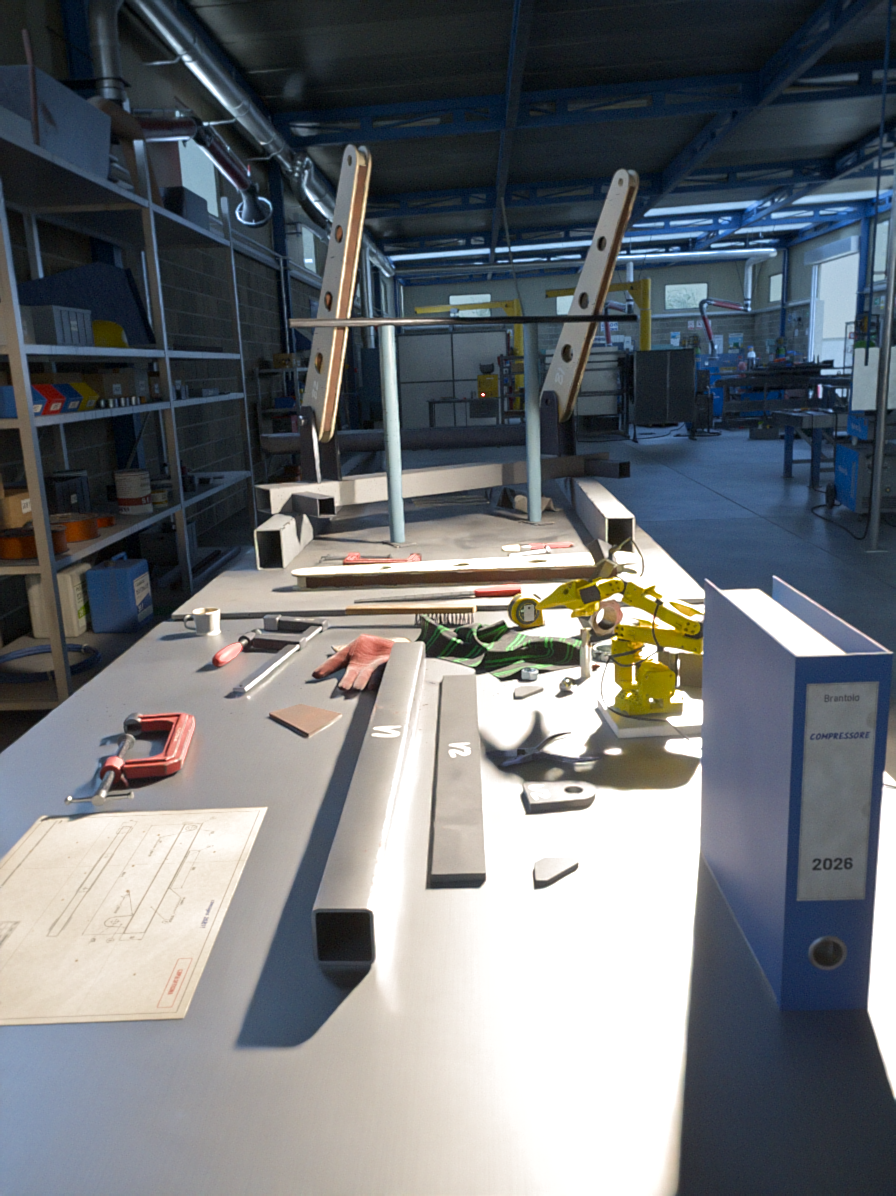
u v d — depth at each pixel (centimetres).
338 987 89.2
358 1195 66.8
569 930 96.5
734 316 3464.6
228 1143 71.8
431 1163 69.2
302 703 165.9
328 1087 76.9
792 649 81.5
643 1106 73.6
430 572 248.0
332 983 89.8
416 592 243.9
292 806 126.7
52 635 397.5
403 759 126.9
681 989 86.8
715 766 102.0
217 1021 85.3
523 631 204.2
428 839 116.2
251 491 739.3
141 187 522.9
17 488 483.6
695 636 145.3
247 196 995.2
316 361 304.5
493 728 150.7
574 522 338.6
